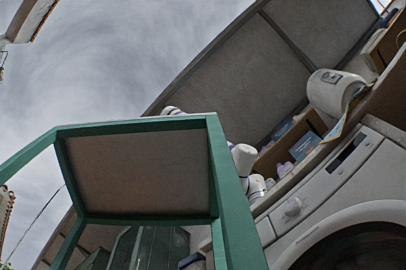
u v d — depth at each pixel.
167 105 2.040
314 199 0.509
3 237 4.339
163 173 0.583
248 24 1.792
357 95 0.565
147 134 0.543
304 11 1.733
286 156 1.612
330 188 0.488
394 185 0.336
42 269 3.065
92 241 2.670
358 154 0.475
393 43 1.205
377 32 1.296
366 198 0.383
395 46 1.213
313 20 1.763
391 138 0.424
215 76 1.959
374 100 0.539
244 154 0.955
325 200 0.483
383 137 0.431
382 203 0.304
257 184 1.038
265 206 0.653
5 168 0.304
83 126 0.510
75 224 0.572
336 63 1.914
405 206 0.255
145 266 1.356
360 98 0.568
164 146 0.556
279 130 1.800
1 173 0.290
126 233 1.890
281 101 2.053
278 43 1.854
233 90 2.008
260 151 2.158
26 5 1.366
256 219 0.634
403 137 0.388
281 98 2.043
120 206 0.621
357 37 1.802
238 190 0.238
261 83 1.989
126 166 0.573
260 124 2.131
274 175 1.667
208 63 1.915
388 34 1.182
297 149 1.438
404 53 0.479
